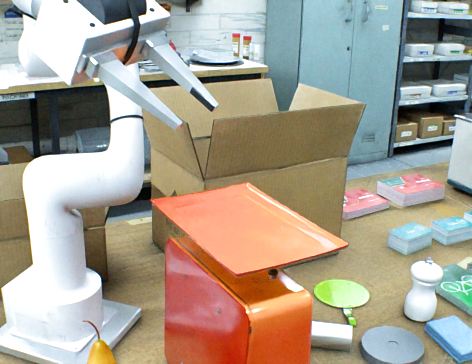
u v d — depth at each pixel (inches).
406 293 42.69
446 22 206.90
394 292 42.81
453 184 62.72
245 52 152.13
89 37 21.30
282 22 162.49
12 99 116.16
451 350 35.37
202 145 49.01
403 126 187.22
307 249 26.65
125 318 37.55
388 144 186.56
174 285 31.73
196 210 30.65
